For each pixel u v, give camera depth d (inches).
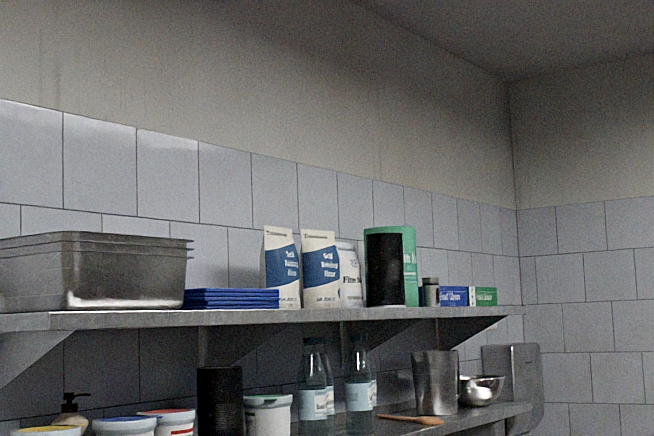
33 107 69.53
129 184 77.21
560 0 114.23
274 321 73.03
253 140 92.52
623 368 138.64
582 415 141.67
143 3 80.93
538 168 148.88
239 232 89.03
